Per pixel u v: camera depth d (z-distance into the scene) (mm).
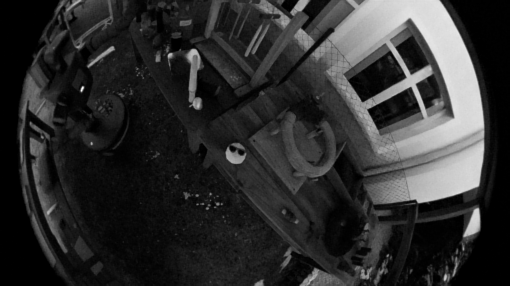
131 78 1139
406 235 503
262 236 1276
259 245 1234
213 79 738
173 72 560
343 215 636
